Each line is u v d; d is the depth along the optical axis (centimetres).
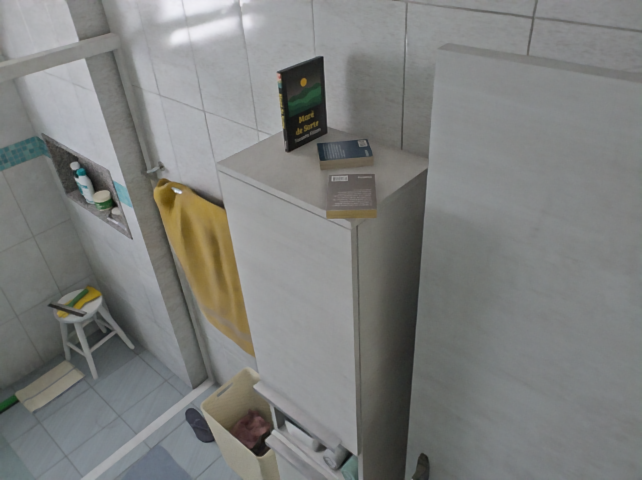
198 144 177.7
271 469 213.2
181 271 241.3
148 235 225.5
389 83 111.5
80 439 264.8
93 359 308.4
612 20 78.1
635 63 78.9
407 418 163.9
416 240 120.2
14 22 204.3
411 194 109.8
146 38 167.4
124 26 172.9
